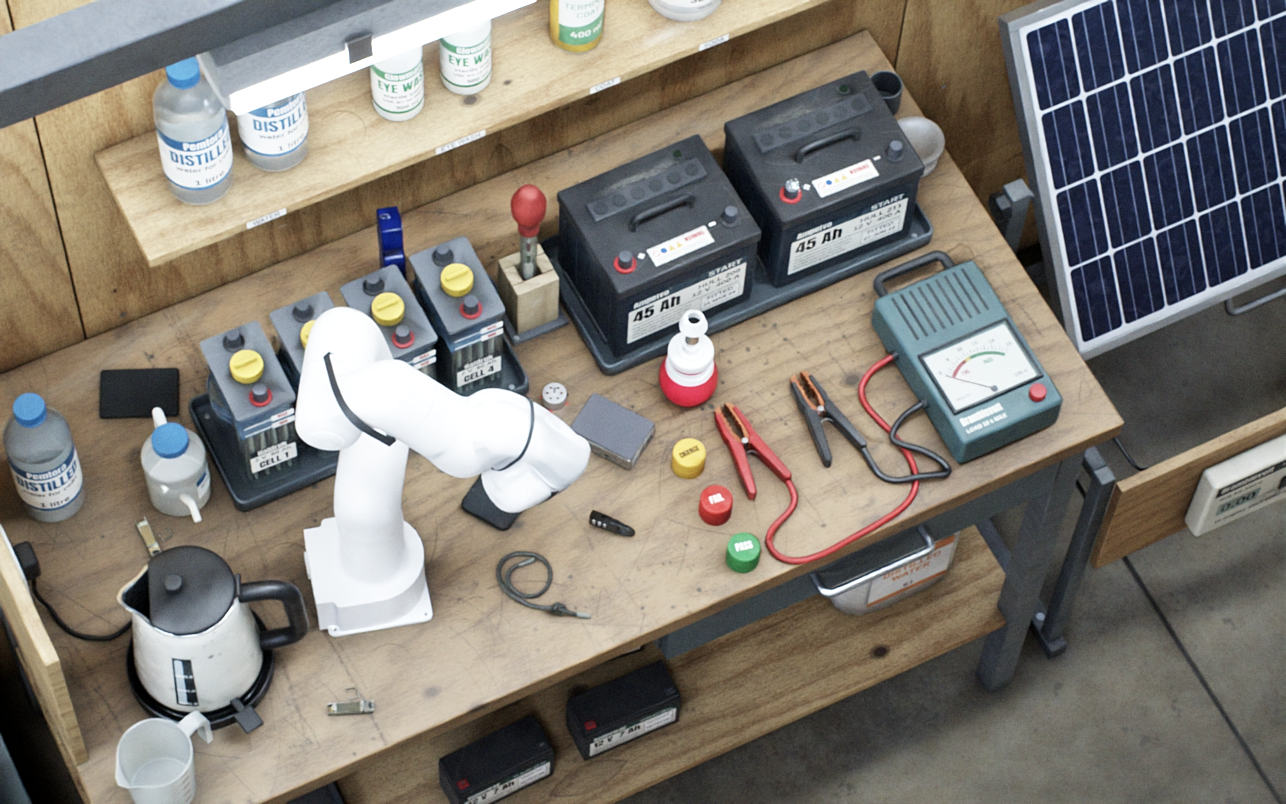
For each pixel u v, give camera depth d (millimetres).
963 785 4929
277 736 3983
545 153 4403
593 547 4121
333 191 3903
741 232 4147
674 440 4199
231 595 3831
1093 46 4387
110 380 4207
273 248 4280
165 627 3809
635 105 4409
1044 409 4166
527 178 4386
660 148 4416
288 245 4292
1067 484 4411
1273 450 4648
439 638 4053
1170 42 4434
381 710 4004
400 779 4639
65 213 3989
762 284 4312
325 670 4027
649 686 4618
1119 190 4498
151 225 3862
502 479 3755
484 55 3908
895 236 4335
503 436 3676
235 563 4094
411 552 4024
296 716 3996
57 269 4083
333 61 2653
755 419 4218
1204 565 5122
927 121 4395
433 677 4027
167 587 3808
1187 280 4606
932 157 4368
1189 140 4511
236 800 3941
